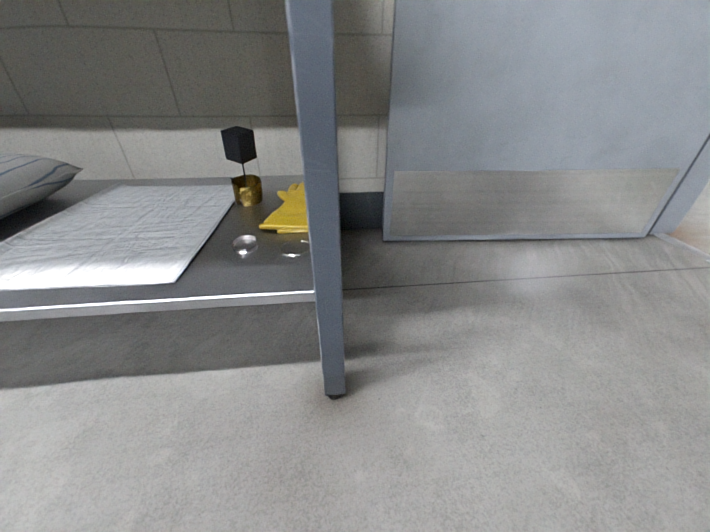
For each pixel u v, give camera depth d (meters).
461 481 0.470
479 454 0.502
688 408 0.575
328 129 0.312
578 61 0.813
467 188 0.997
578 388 0.607
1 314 0.442
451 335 0.725
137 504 0.446
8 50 0.798
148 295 0.467
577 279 0.919
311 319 0.770
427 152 0.929
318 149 0.322
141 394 0.592
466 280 0.912
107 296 0.465
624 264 0.989
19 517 0.432
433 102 0.853
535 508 0.443
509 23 0.763
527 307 0.811
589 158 0.957
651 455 0.506
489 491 0.459
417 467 0.486
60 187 0.789
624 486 0.468
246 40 0.833
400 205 1.022
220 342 0.704
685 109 0.890
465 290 0.872
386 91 0.936
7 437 0.526
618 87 0.851
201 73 0.864
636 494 0.460
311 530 0.420
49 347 0.692
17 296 0.464
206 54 0.842
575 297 0.847
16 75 0.828
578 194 1.022
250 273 0.518
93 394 0.593
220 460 0.494
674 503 0.451
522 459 0.497
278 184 0.907
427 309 0.803
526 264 0.988
